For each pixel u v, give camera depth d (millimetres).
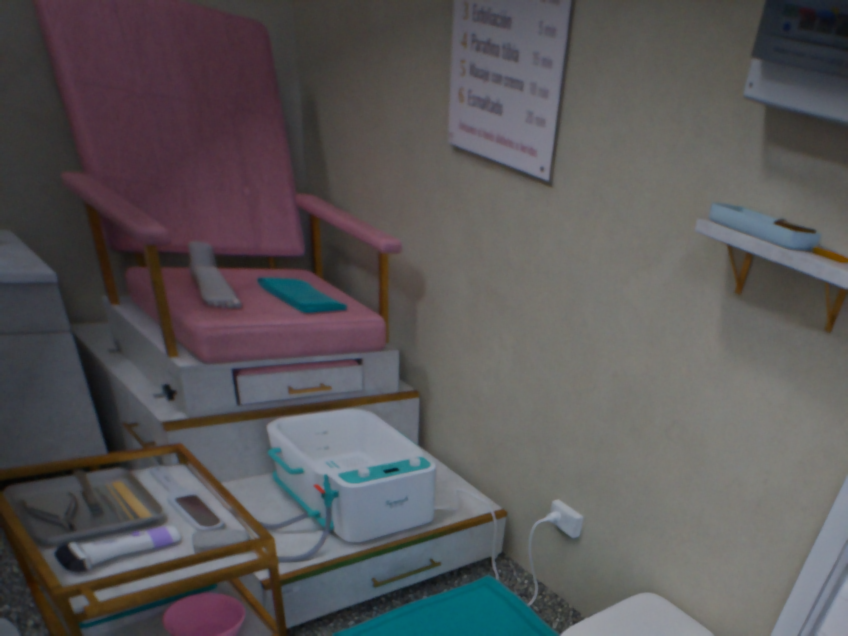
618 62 1409
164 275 1890
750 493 1562
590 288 1669
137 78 1766
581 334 1742
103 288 2115
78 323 2118
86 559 1037
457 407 2221
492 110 1660
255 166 2034
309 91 2163
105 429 2209
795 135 1225
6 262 1695
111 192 1679
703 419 1578
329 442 2044
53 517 1115
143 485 1259
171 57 1801
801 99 1125
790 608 1585
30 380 1808
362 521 1796
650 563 1865
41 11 1609
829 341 1314
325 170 2256
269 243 2140
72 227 1981
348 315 1971
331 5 1949
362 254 2282
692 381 1562
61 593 954
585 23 1428
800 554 1528
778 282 1342
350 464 2064
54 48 1644
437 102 1799
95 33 1678
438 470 2283
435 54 1745
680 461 1668
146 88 1786
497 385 2042
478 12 1585
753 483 1547
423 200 1975
